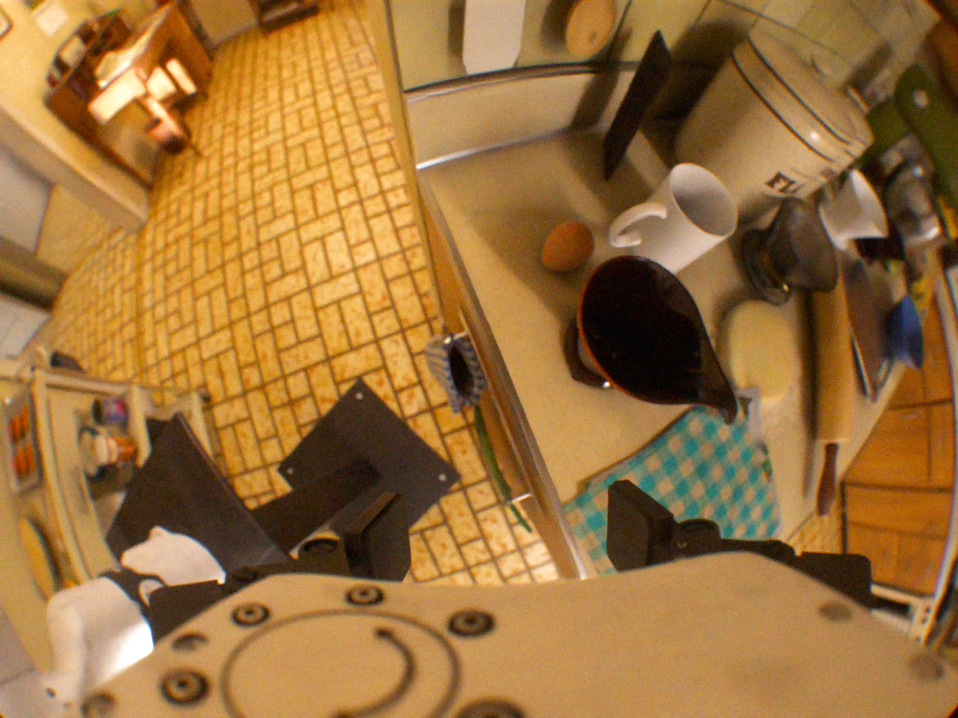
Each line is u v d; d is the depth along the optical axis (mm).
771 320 306
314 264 1283
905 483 621
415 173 372
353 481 902
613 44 251
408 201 1353
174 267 1263
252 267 1273
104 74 604
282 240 1302
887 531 672
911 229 272
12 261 713
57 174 632
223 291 1247
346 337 1228
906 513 569
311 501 635
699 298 332
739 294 336
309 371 1196
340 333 1230
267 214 1327
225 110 1486
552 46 242
